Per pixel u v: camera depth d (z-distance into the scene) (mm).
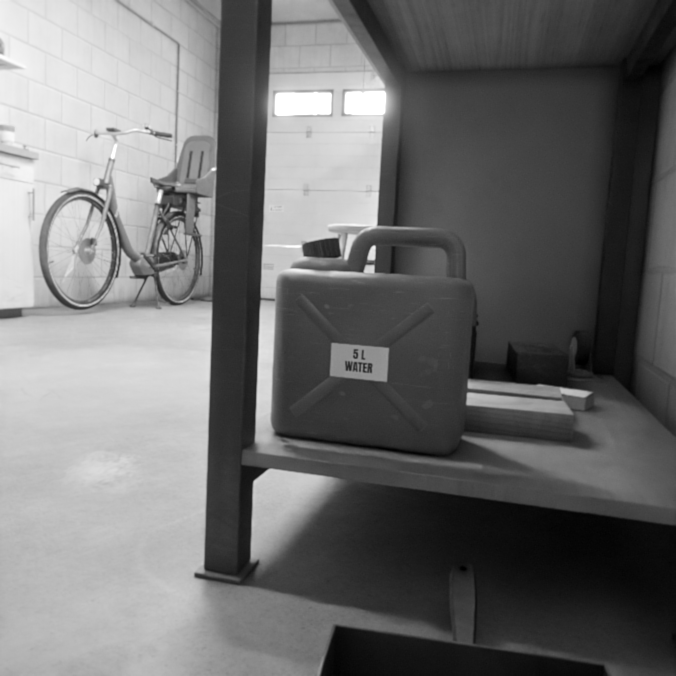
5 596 690
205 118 6048
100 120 4543
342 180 5880
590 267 1505
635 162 1461
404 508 1004
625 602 747
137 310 4344
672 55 1343
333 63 5881
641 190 1463
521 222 1536
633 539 930
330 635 563
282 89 5950
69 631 633
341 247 2690
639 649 653
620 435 897
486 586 768
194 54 5755
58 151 4154
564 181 1503
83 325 3285
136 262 4390
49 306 4184
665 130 1352
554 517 999
